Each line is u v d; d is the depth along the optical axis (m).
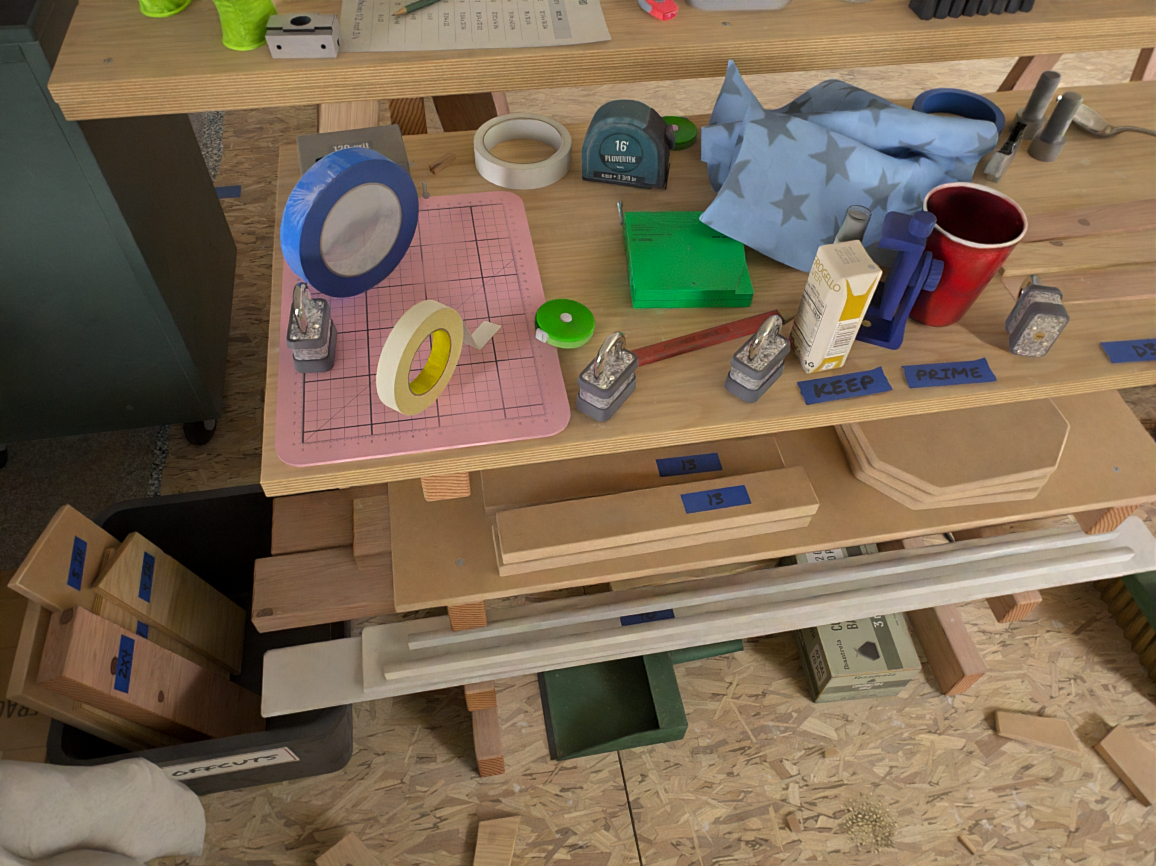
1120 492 0.933
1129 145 0.895
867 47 0.914
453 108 0.956
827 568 1.124
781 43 0.892
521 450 0.624
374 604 1.060
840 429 0.961
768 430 0.660
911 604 1.096
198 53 0.836
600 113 0.783
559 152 0.815
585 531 0.837
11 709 1.255
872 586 1.110
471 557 0.858
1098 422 0.995
